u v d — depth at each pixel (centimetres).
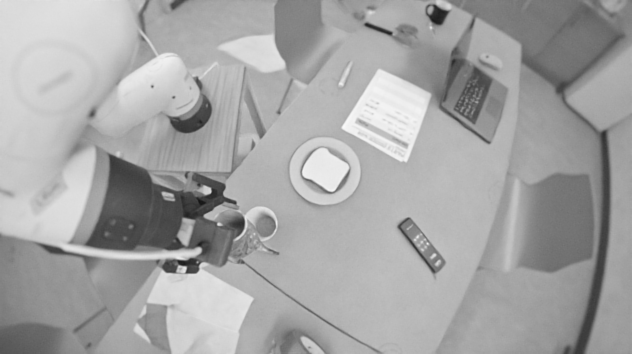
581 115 158.5
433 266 52.7
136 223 18.5
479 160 67.2
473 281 108.2
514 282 104.2
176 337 44.6
